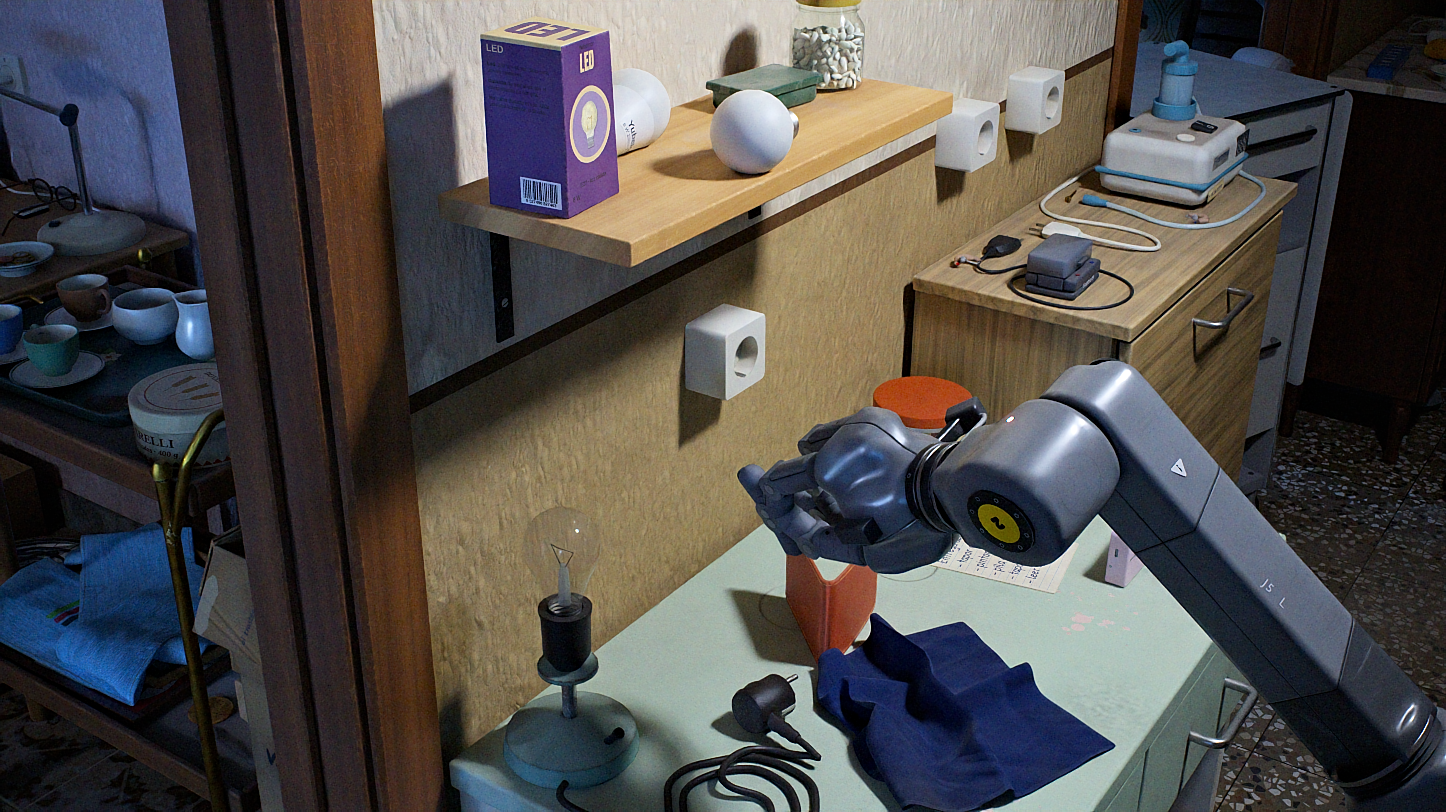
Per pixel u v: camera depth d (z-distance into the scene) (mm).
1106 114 2153
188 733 2064
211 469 1816
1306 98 2639
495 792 1229
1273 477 3275
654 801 1210
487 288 1171
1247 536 976
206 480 1750
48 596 2297
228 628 1691
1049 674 1361
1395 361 3225
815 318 1609
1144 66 2834
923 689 1306
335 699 1173
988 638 1410
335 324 1033
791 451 1638
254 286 1042
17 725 2510
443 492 1188
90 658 2122
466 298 1154
